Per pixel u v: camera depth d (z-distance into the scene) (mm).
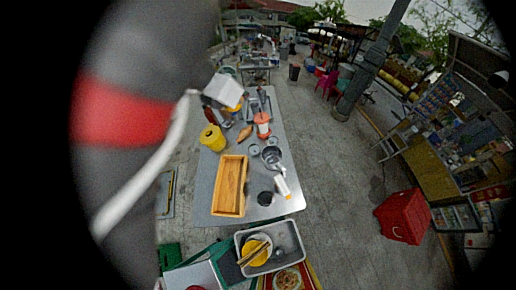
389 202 913
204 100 191
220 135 476
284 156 575
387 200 1007
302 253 393
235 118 685
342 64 1997
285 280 329
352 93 1574
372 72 1158
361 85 1400
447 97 579
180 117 57
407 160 1323
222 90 176
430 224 729
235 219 330
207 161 457
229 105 217
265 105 824
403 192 918
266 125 534
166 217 516
